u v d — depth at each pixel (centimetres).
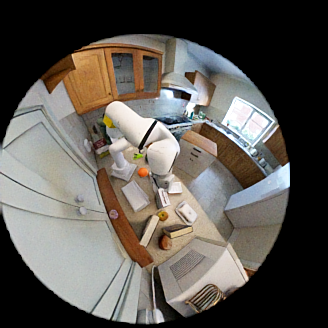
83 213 19.4
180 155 151.1
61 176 19.4
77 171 33.0
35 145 9.0
